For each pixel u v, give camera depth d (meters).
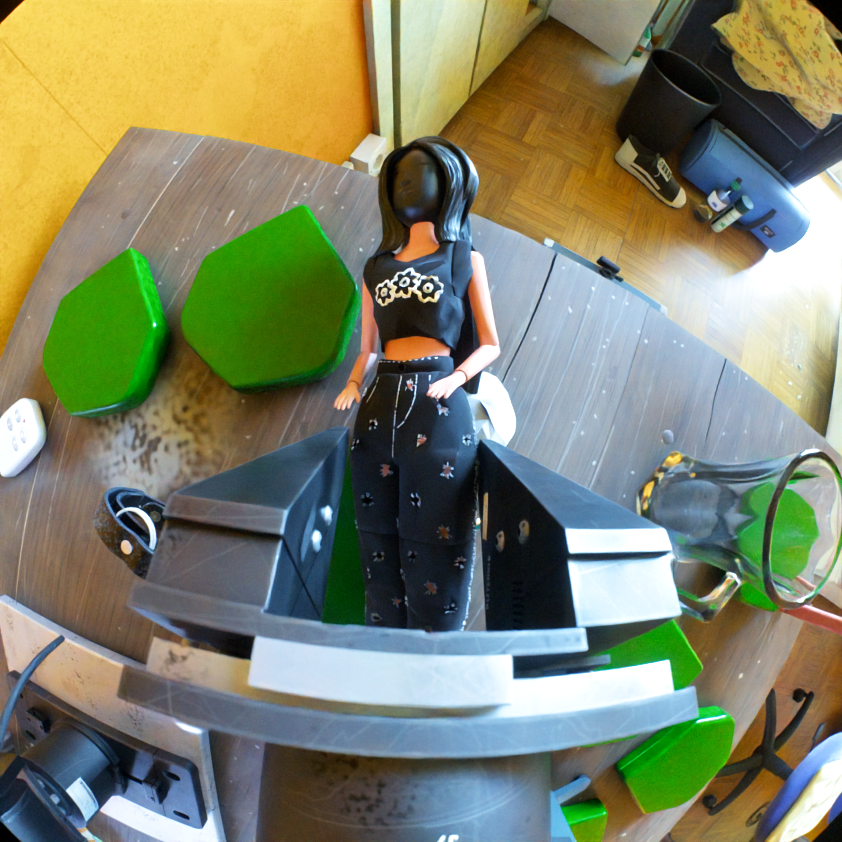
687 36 0.678
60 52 0.133
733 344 1.016
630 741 0.196
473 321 0.170
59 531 0.196
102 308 0.186
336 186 0.217
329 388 0.208
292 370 0.187
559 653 0.056
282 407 0.206
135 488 0.200
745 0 0.403
